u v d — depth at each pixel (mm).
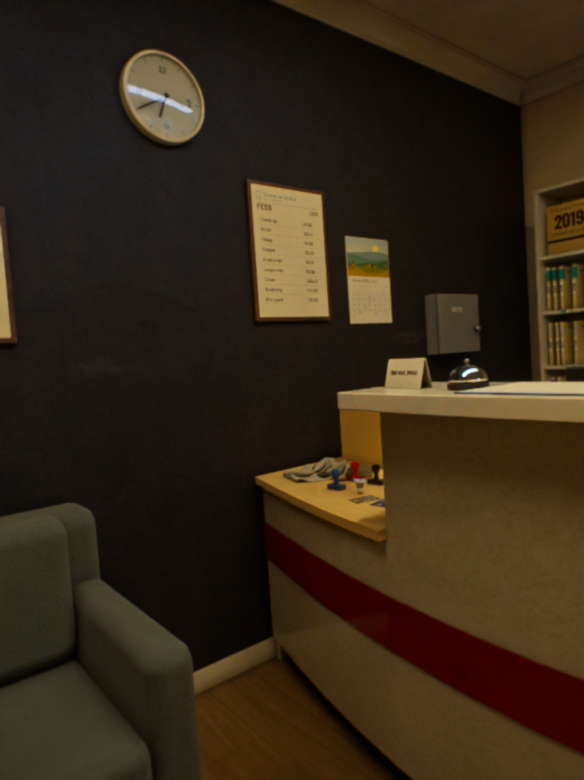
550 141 3267
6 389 1628
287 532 1958
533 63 3061
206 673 2038
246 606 2153
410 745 1417
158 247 1923
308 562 1797
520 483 1095
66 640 1428
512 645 1142
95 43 1787
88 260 1774
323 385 2398
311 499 1750
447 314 2801
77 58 1752
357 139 2523
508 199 3309
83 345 1765
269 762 1651
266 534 2144
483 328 3150
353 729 1742
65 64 1729
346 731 1763
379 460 2134
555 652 1070
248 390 2157
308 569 1802
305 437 2336
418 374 1252
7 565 1339
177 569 1970
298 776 1588
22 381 1654
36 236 1678
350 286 2488
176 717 1155
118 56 1834
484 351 3156
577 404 864
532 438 1068
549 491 1052
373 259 2580
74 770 1056
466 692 1236
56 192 1713
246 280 2150
